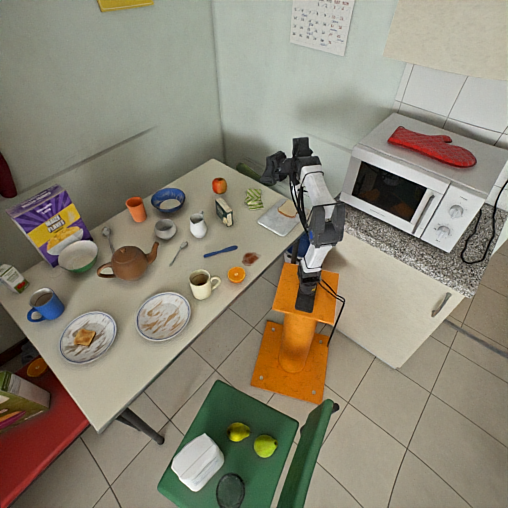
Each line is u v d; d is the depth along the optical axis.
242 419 1.162
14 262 1.521
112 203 1.807
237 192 1.618
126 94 1.552
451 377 1.734
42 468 1.083
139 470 1.434
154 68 1.599
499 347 1.857
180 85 1.774
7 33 1.163
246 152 2.188
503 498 1.444
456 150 1.070
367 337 1.647
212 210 1.522
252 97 1.869
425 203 1.078
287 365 1.673
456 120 1.237
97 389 0.964
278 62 1.618
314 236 0.912
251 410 1.183
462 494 1.426
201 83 1.882
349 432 1.550
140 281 1.237
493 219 1.268
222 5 1.632
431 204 1.066
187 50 1.695
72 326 1.088
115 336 1.083
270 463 1.069
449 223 1.062
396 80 1.303
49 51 1.241
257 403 1.200
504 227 1.359
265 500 1.004
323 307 1.199
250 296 2.067
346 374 1.742
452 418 1.598
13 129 1.265
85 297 1.184
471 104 1.175
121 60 1.450
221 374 1.732
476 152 1.116
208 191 1.620
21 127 1.280
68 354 1.022
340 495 1.386
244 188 1.641
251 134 2.054
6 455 1.104
